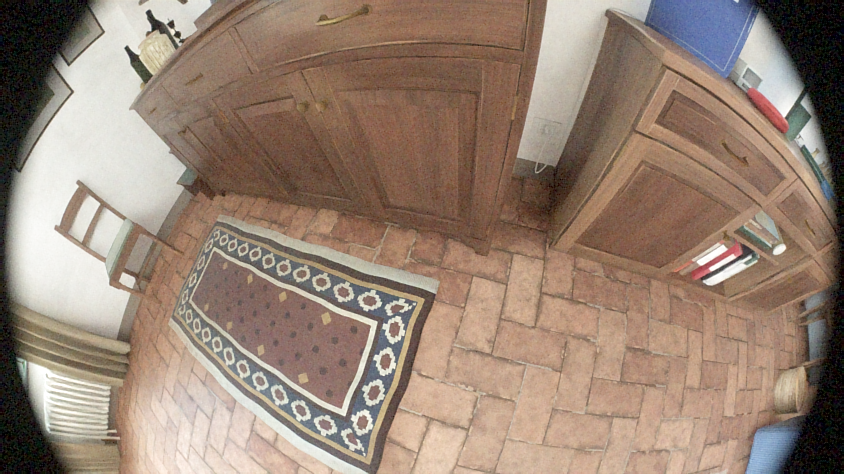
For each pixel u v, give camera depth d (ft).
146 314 3.330
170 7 1.185
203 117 1.883
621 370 2.136
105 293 2.507
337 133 1.792
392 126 1.589
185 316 3.143
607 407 1.986
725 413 1.295
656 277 2.437
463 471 1.959
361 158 2.028
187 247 3.913
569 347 2.382
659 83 0.709
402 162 1.925
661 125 0.912
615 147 1.304
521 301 2.699
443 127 1.471
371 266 3.127
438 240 3.178
